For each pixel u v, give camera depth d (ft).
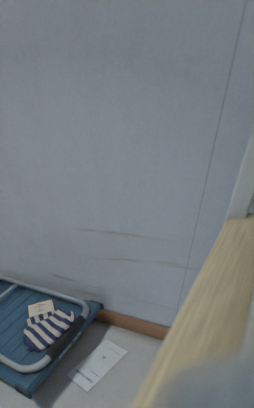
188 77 1.181
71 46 1.356
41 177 2.064
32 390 1.953
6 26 1.468
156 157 1.485
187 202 1.555
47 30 1.369
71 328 2.201
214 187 1.420
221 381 0.610
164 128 1.367
